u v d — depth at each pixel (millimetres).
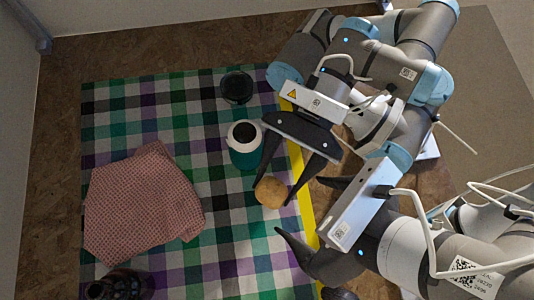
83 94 861
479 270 228
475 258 241
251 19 959
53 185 773
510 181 1740
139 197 745
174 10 905
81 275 701
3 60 754
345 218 276
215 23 952
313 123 485
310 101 431
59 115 839
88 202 737
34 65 870
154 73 888
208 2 897
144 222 712
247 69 895
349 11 975
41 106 848
